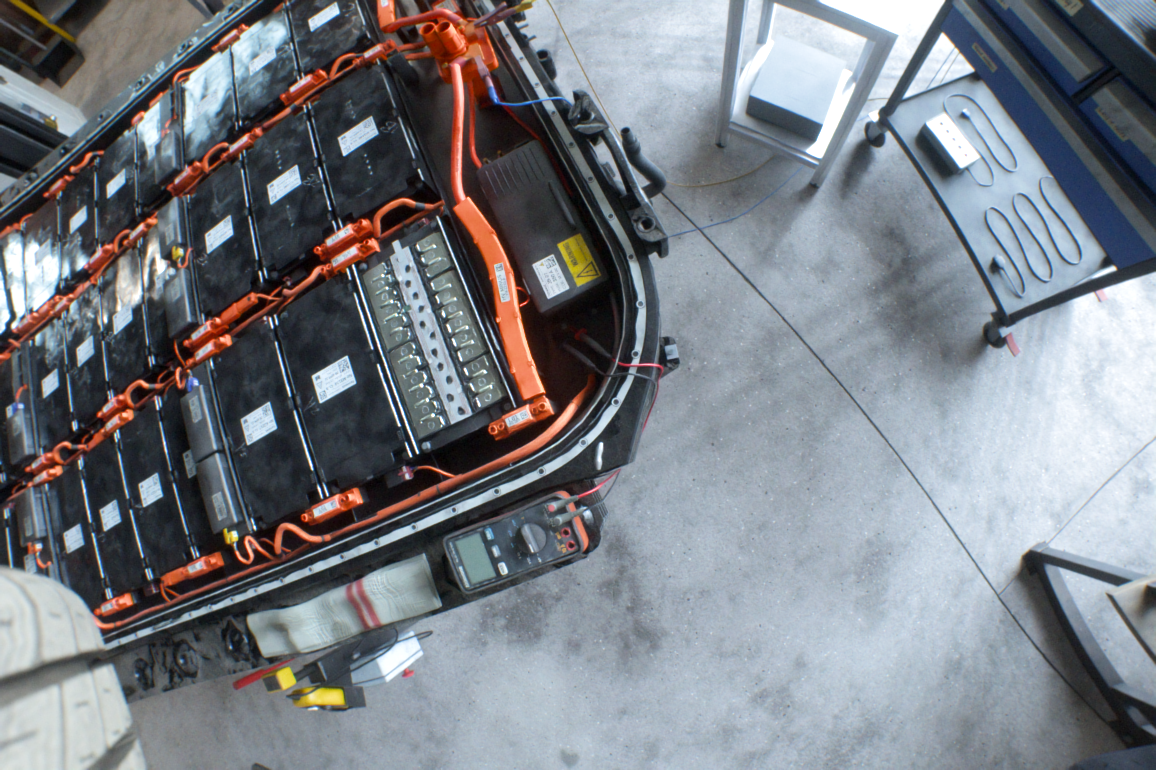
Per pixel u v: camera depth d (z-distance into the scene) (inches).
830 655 53.57
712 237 63.63
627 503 61.07
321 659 41.64
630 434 27.91
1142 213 28.35
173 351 36.06
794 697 53.56
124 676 33.83
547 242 31.27
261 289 34.97
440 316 31.50
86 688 5.14
